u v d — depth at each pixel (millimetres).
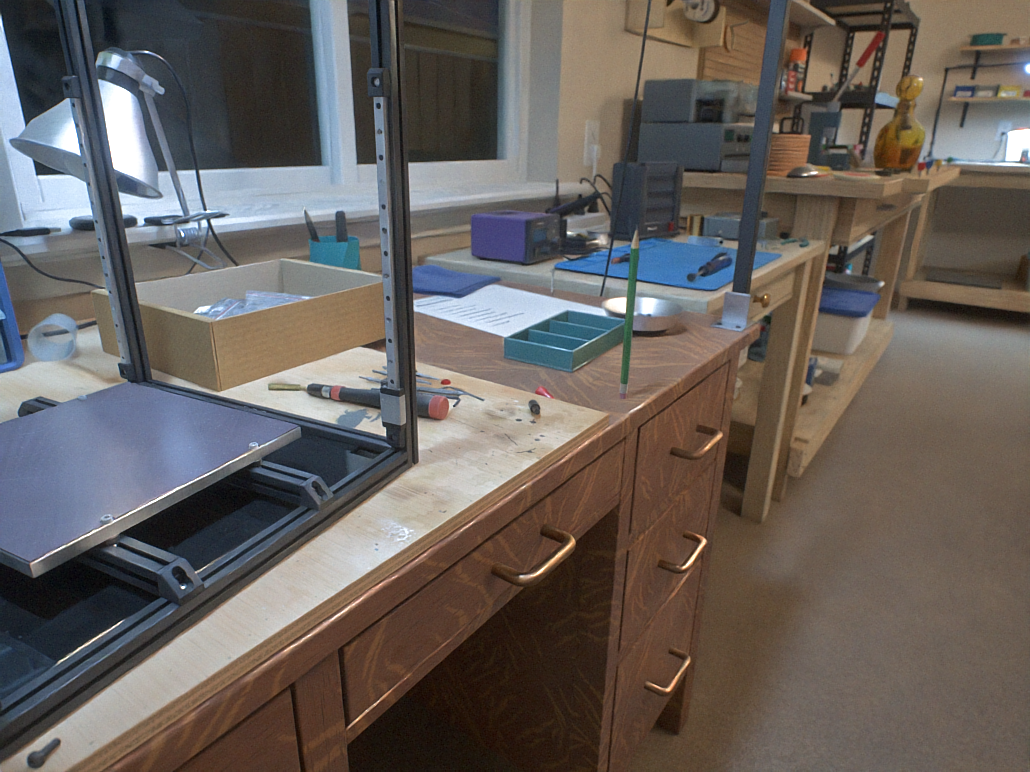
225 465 415
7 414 583
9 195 788
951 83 4257
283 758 385
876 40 1995
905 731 1210
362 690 430
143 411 486
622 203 1555
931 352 3377
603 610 781
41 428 456
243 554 379
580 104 1739
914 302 4410
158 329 667
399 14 404
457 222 1425
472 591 514
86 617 332
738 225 1596
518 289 1139
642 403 667
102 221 565
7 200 787
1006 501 1991
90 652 302
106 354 739
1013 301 3818
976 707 1265
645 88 1852
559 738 897
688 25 2125
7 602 342
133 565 340
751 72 2640
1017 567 1683
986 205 4326
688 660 990
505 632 901
